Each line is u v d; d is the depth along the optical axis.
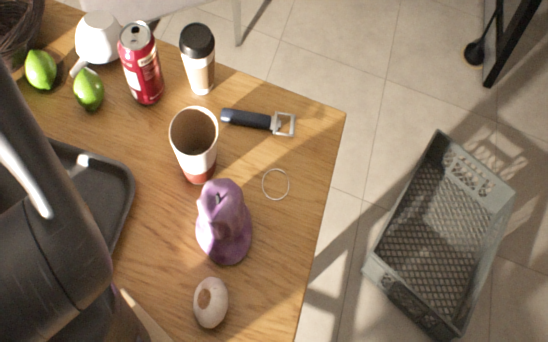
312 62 2.147
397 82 2.134
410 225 1.790
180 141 0.704
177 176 0.728
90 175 0.711
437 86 2.144
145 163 0.734
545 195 1.912
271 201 0.721
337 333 1.572
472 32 2.341
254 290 0.653
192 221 0.694
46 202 0.305
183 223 0.691
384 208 1.815
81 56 0.784
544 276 1.737
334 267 1.682
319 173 0.753
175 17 2.205
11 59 0.738
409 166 1.919
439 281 1.686
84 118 0.764
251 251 0.680
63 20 0.863
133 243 0.670
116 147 0.743
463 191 1.879
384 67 2.171
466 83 2.169
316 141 0.783
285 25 2.245
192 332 0.619
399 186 1.869
